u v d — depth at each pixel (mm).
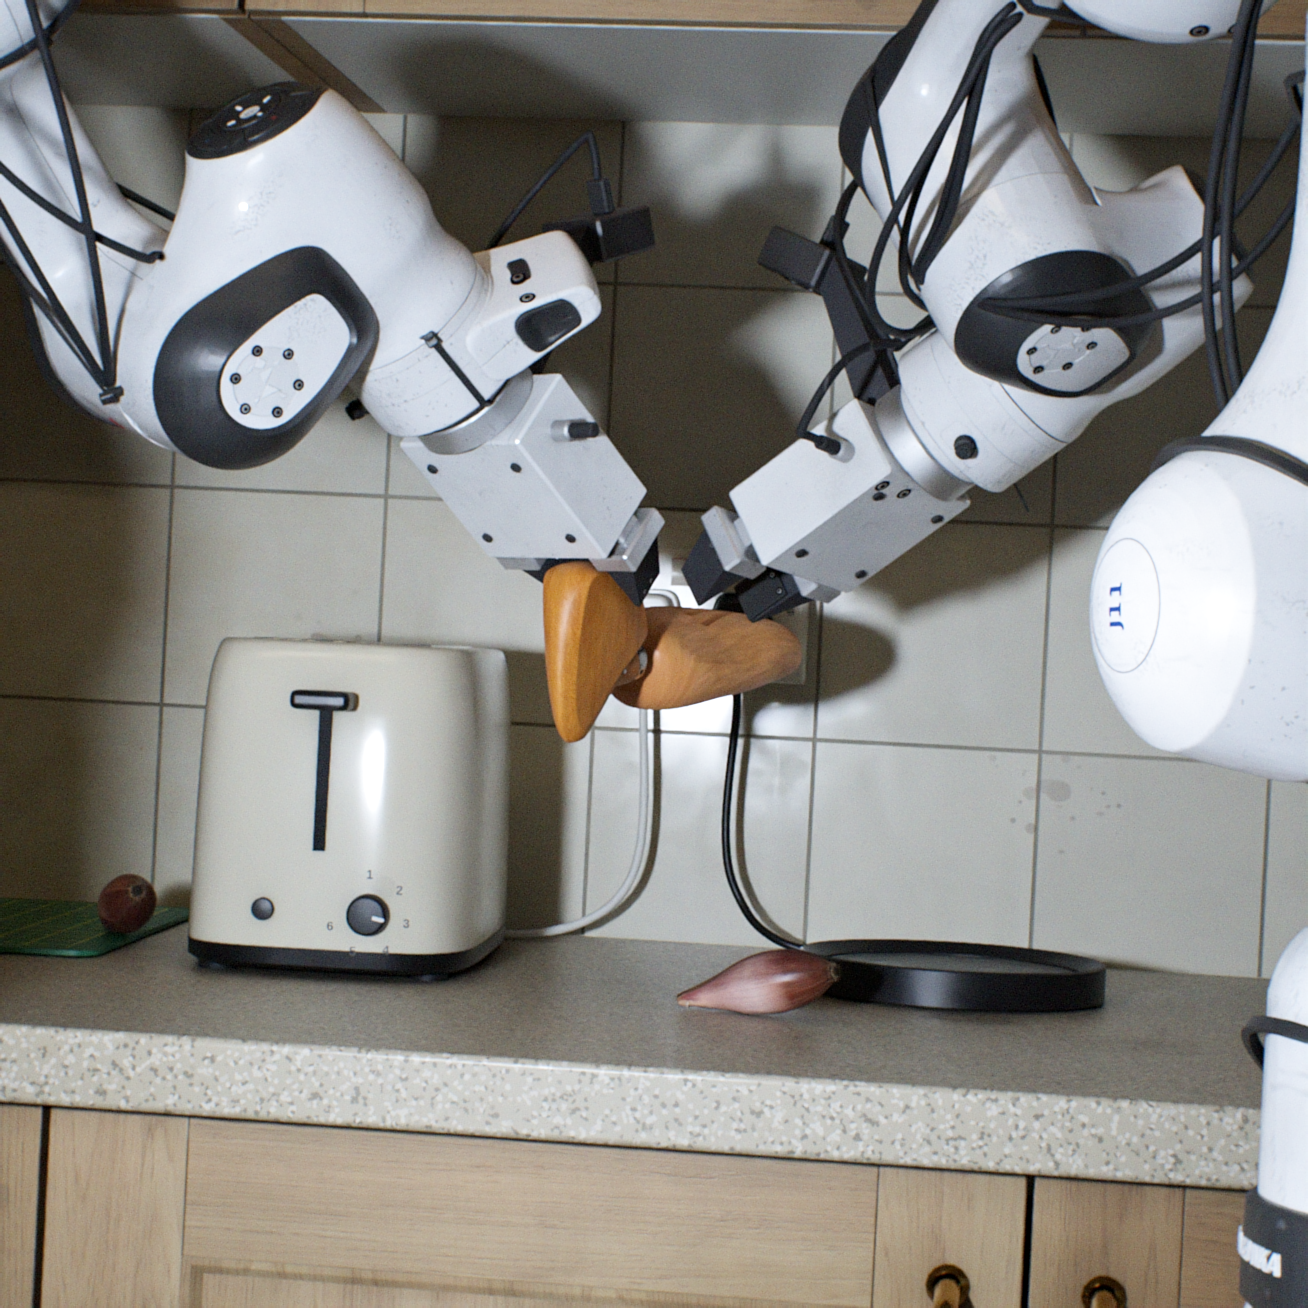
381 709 1686
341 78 1910
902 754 1991
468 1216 1440
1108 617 948
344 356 1391
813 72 1813
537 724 2020
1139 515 945
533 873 2020
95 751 2057
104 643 2057
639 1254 1430
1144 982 1891
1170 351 1476
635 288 2013
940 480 1531
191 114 2051
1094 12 1248
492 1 1699
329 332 1384
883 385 1563
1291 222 1961
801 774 1999
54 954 1728
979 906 1984
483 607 2025
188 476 2050
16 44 1279
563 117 2012
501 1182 1438
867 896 1993
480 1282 1440
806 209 1999
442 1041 1450
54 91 1274
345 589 2037
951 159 1361
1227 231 1101
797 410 2000
